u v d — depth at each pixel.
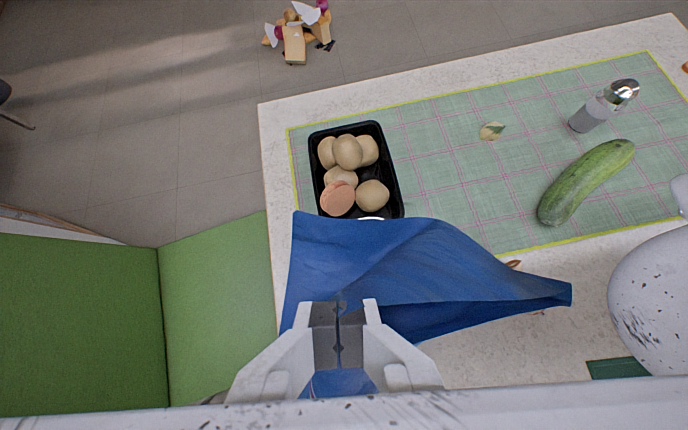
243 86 1.461
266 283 0.632
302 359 0.077
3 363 0.371
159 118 1.437
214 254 0.668
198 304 0.629
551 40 0.453
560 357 0.300
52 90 1.584
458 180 0.381
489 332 0.315
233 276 0.645
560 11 1.441
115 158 1.372
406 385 0.058
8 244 0.423
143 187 1.297
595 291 0.319
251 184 1.250
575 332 0.307
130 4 1.800
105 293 0.527
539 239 0.344
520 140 0.394
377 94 0.447
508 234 0.350
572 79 0.422
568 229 0.345
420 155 0.400
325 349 0.083
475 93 0.429
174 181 1.293
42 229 0.813
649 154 0.369
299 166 0.412
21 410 0.369
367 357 0.081
